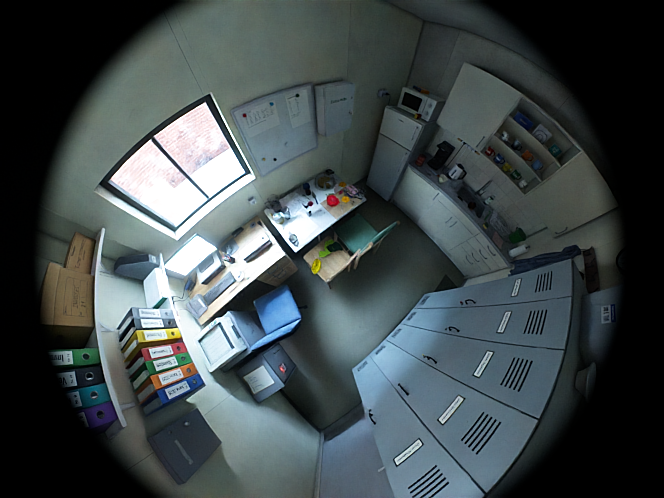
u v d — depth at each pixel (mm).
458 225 1639
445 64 749
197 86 418
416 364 916
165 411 400
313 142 1338
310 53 594
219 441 476
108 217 449
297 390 1575
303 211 1605
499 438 166
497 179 1185
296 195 1660
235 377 1141
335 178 1775
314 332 1847
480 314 763
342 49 644
